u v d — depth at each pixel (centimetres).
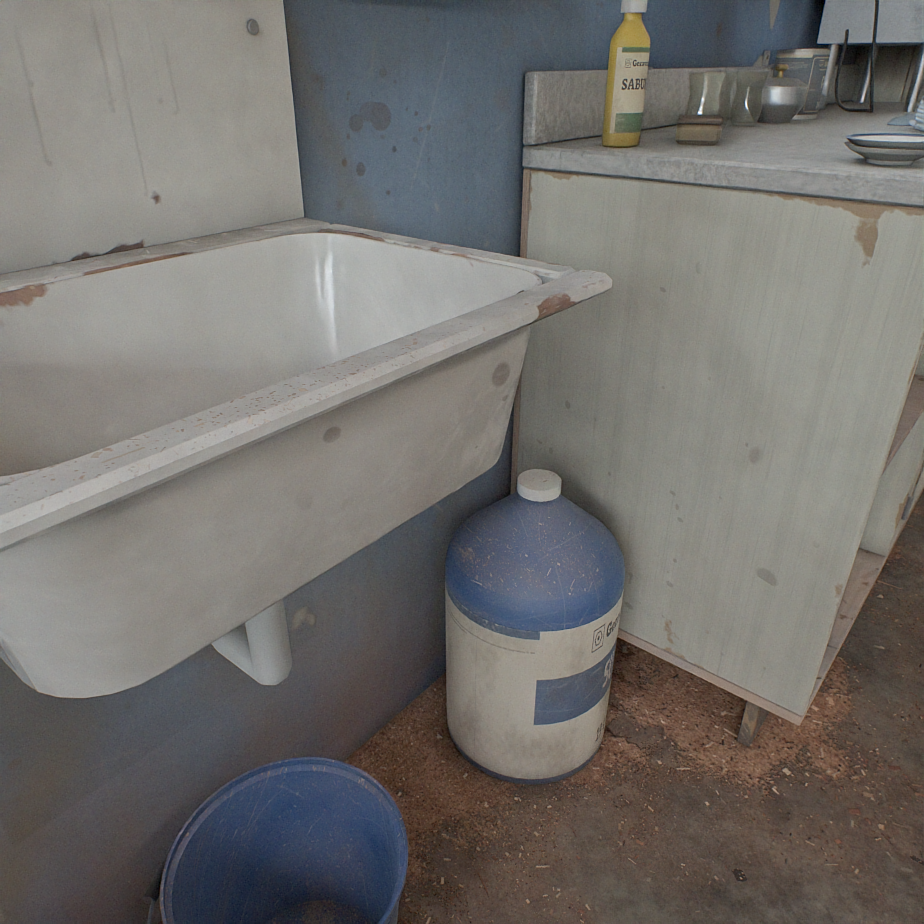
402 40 80.3
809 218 82.2
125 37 57.4
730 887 97.7
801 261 84.4
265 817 88.0
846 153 92.8
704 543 107.1
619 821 106.1
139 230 62.9
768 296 88.2
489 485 123.8
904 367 81.7
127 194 61.2
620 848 102.5
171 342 62.4
